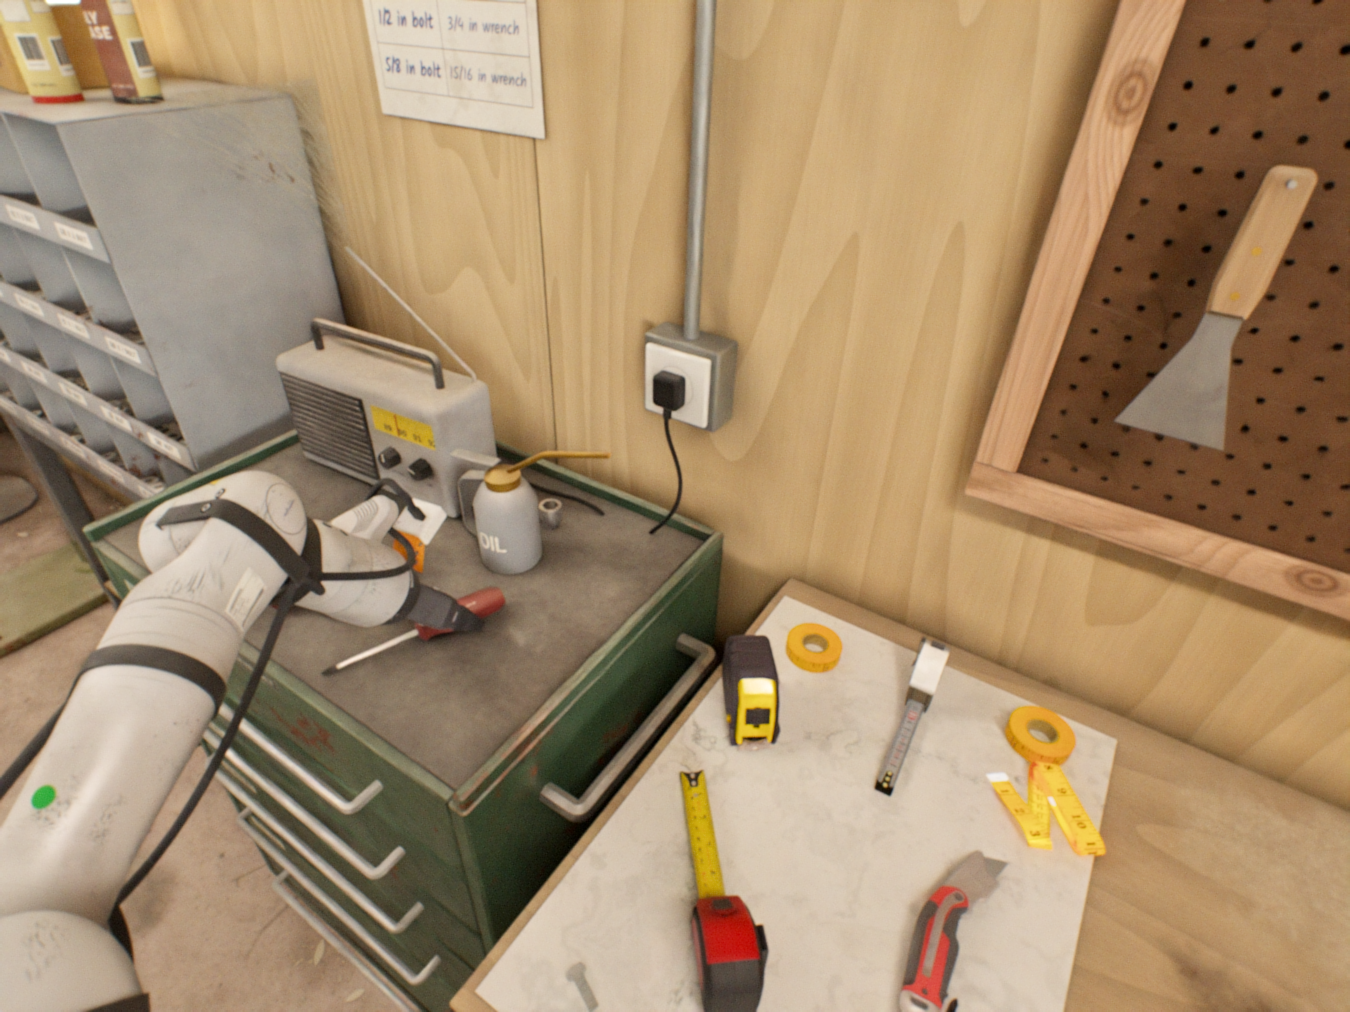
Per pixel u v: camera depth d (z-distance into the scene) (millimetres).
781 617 898
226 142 991
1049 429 677
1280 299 541
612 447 1050
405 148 996
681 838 668
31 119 928
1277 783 727
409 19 884
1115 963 592
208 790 1696
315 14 971
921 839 671
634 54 753
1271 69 487
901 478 816
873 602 921
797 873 644
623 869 644
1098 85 535
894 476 819
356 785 805
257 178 1040
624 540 960
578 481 1047
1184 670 741
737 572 1030
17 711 1863
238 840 1602
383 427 956
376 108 990
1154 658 753
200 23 1108
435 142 961
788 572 977
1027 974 582
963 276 679
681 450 979
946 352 721
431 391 929
